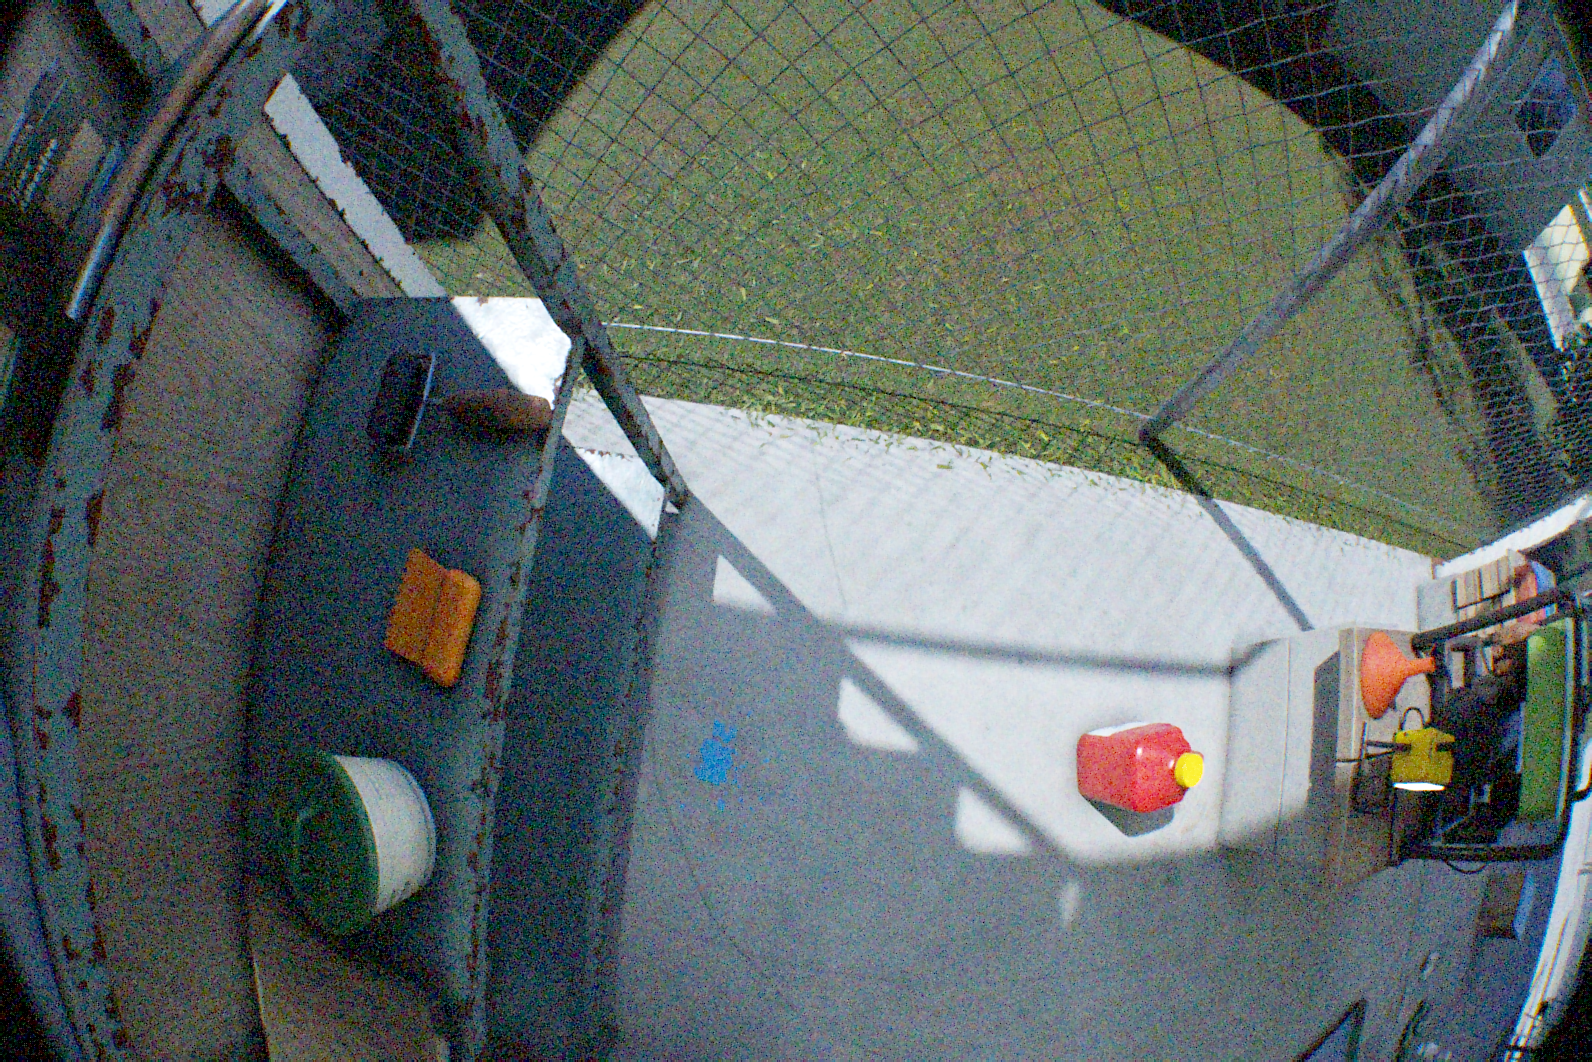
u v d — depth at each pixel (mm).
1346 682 552
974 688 961
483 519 467
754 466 1071
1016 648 978
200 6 170
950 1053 771
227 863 331
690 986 818
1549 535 426
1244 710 874
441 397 500
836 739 942
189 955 217
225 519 386
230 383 375
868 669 973
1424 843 415
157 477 281
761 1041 788
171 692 292
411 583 434
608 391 645
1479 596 673
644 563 883
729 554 1028
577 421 1099
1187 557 1017
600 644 849
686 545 1032
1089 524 1038
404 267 653
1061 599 1000
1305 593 985
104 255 75
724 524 1042
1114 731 850
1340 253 469
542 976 698
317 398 507
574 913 733
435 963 355
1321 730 637
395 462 483
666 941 842
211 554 365
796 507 1050
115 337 81
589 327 537
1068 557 1021
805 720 951
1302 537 1022
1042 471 1067
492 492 473
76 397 64
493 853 753
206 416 345
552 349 511
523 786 786
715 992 816
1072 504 1049
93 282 72
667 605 1004
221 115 106
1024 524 1039
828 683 968
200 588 348
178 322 285
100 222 68
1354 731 512
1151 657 965
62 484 60
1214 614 983
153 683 266
